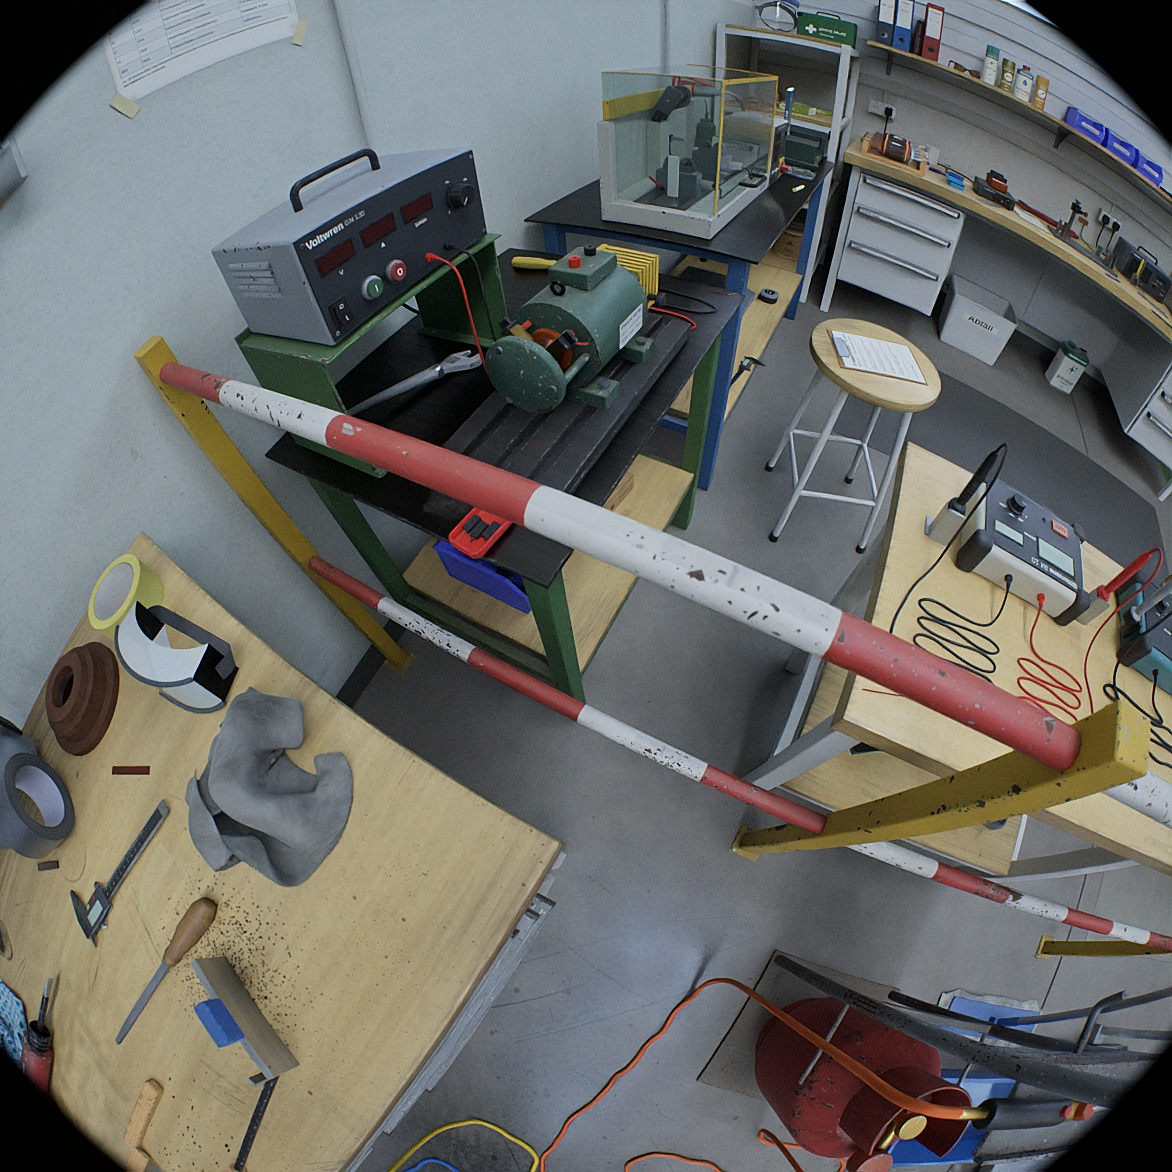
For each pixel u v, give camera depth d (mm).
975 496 560
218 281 527
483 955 326
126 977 281
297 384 570
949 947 890
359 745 411
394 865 362
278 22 297
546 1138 745
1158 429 1296
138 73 201
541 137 917
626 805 1164
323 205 425
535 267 956
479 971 320
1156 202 780
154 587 486
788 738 963
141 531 558
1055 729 220
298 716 391
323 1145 222
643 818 1146
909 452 657
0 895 289
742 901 1032
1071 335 1719
